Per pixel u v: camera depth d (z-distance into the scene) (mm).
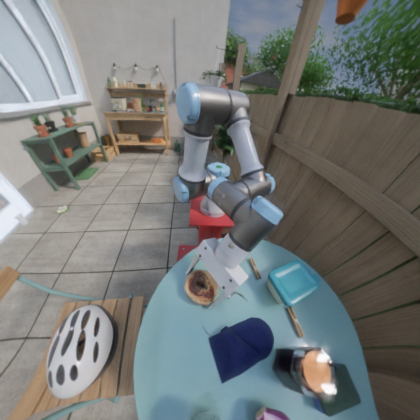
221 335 279
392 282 353
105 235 1251
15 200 1157
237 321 314
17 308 710
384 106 1213
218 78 1399
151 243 1254
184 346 269
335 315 337
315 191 659
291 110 774
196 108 236
